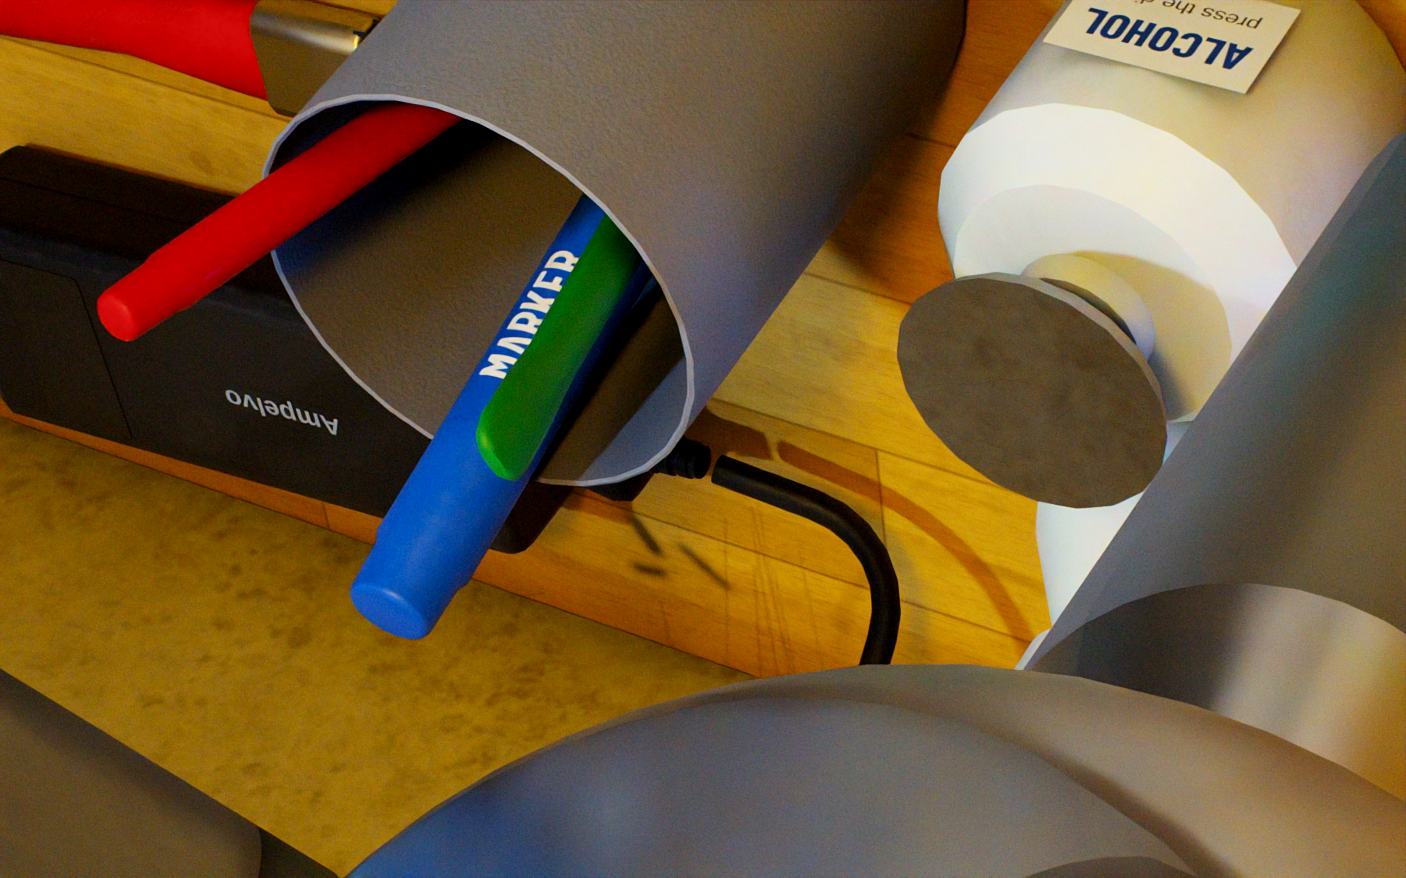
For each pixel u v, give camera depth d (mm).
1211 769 68
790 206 612
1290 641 102
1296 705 100
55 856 57
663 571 812
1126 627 105
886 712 70
